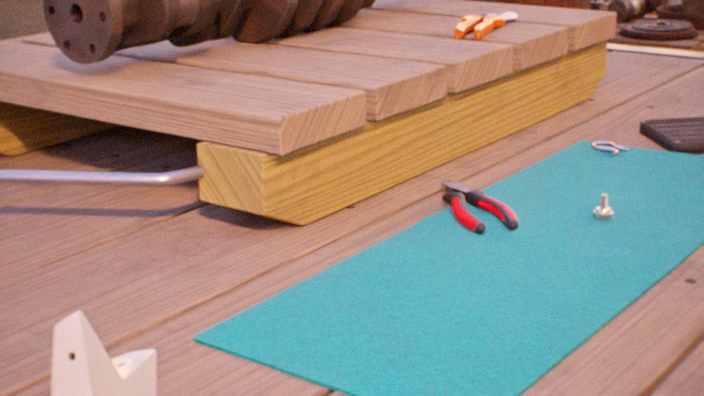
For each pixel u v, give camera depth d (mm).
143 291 955
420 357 815
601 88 1706
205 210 1166
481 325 867
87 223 1134
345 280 962
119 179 1065
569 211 1131
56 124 1430
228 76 1210
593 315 881
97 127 1487
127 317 902
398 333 856
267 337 853
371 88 1147
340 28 1515
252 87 1152
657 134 1382
